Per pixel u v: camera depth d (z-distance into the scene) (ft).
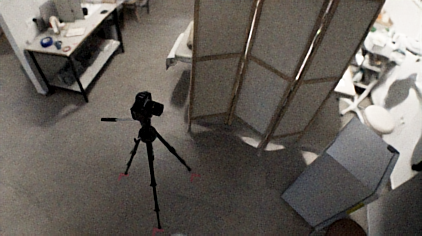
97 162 7.758
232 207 6.763
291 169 7.408
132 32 12.340
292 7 4.378
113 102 9.335
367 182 4.128
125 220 6.614
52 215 6.682
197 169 7.542
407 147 6.228
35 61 8.256
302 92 5.787
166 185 7.240
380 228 5.634
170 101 9.285
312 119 6.944
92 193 7.112
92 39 10.528
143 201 6.950
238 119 7.942
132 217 6.665
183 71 10.318
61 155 7.942
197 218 6.611
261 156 7.739
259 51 5.707
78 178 7.418
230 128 8.451
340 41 4.523
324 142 7.972
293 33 4.721
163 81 9.969
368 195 4.114
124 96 9.513
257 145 7.997
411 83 6.477
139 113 3.807
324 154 4.678
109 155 7.910
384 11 8.464
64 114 9.043
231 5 4.893
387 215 5.545
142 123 4.282
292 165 7.493
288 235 6.179
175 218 6.628
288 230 6.264
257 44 5.624
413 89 6.338
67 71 8.861
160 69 10.435
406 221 4.703
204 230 6.401
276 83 5.895
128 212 6.755
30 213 6.697
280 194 6.926
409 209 4.727
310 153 7.730
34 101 9.533
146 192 7.117
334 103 9.075
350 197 4.561
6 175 7.469
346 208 4.798
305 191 5.777
